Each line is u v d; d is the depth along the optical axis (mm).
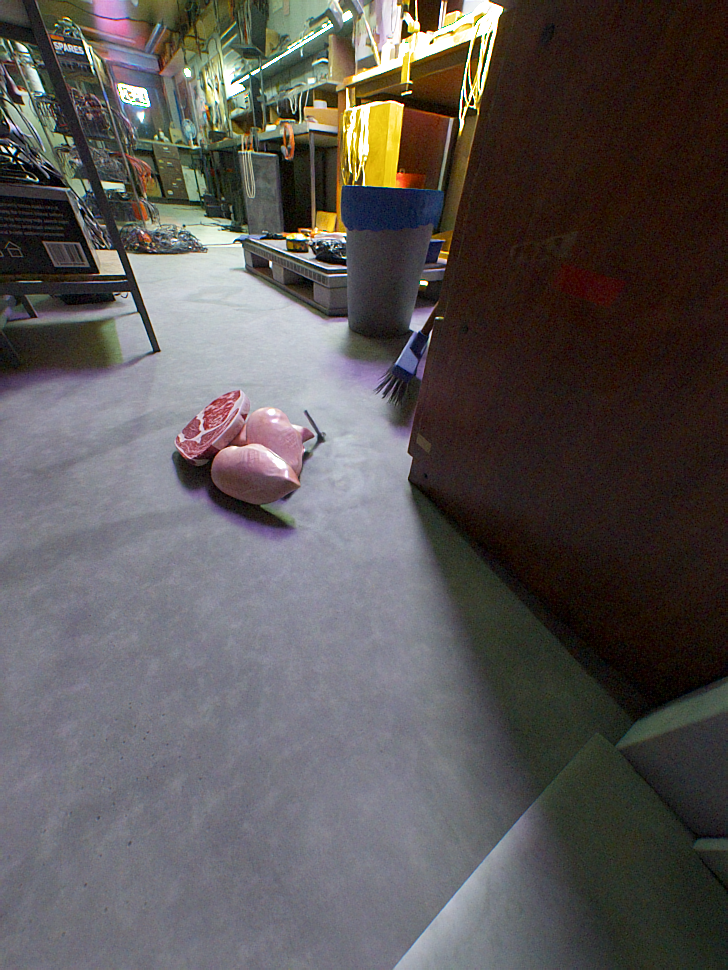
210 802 279
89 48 2140
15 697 329
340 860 259
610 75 242
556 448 349
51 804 276
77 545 464
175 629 382
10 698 329
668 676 326
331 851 262
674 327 248
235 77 4498
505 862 261
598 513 333
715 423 245
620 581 335
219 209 5374
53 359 929
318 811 277
